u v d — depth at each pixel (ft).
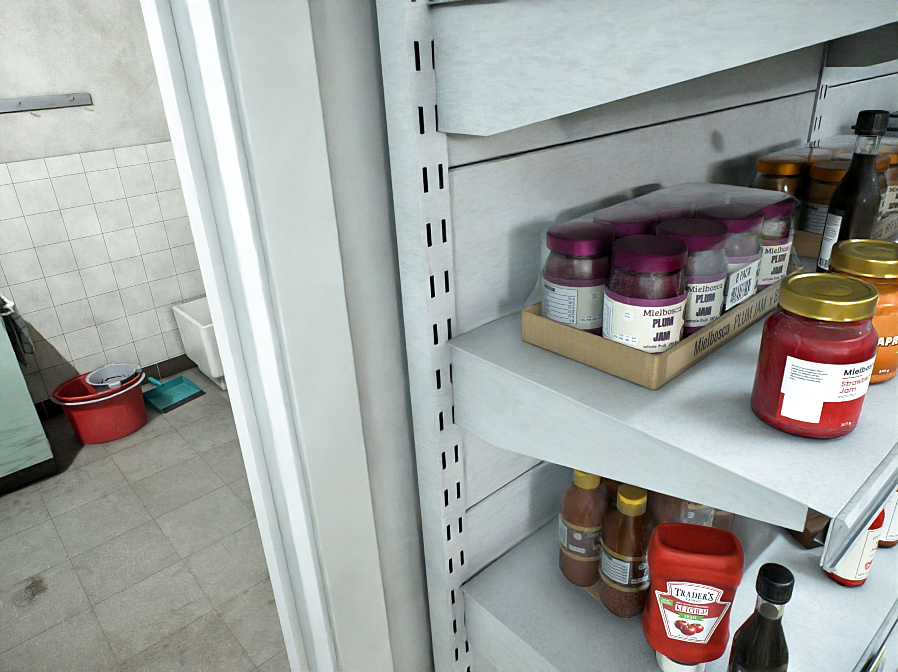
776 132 3.276
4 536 8.062
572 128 2.219
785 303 1.446
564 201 2.304
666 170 2.692
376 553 2.381
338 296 1.937
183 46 1.694
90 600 7.038
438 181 1.872
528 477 2.665
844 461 1.414
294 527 2.272
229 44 1.536
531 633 2.319
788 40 1.082
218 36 1.540
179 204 11.097
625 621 2.346
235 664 6.212
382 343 2.167
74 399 9.452
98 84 9.815
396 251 2.093
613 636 2.291
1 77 9.017
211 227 1.911
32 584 7.297
